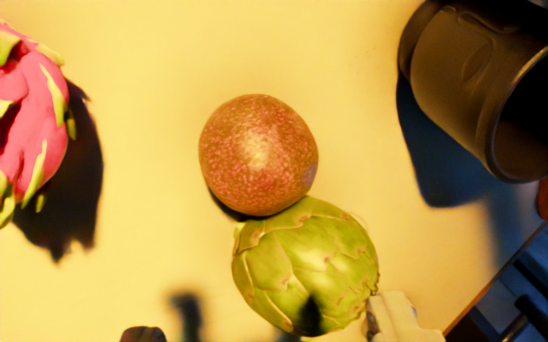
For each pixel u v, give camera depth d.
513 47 0.306
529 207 0.572
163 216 0.412
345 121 0.424
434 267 0.567
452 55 0.337
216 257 0.452
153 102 0.361
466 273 0.594
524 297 0.683
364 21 0.383
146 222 0.410
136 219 0.405
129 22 0.328
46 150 0.247
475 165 0.505
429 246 0.545
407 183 0.485
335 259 0.372
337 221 0.388
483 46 0.320
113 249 0.412
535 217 0.586
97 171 0.373
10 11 0.301
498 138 0.384
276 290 0.373
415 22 0.386
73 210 0.383
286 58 0.378
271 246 0.377
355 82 0.408
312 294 0.369
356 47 0.392
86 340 0.452
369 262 0.388
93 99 0.345
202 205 0.419
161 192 0.400
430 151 0.474
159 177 0.393
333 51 0.388
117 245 0.411
